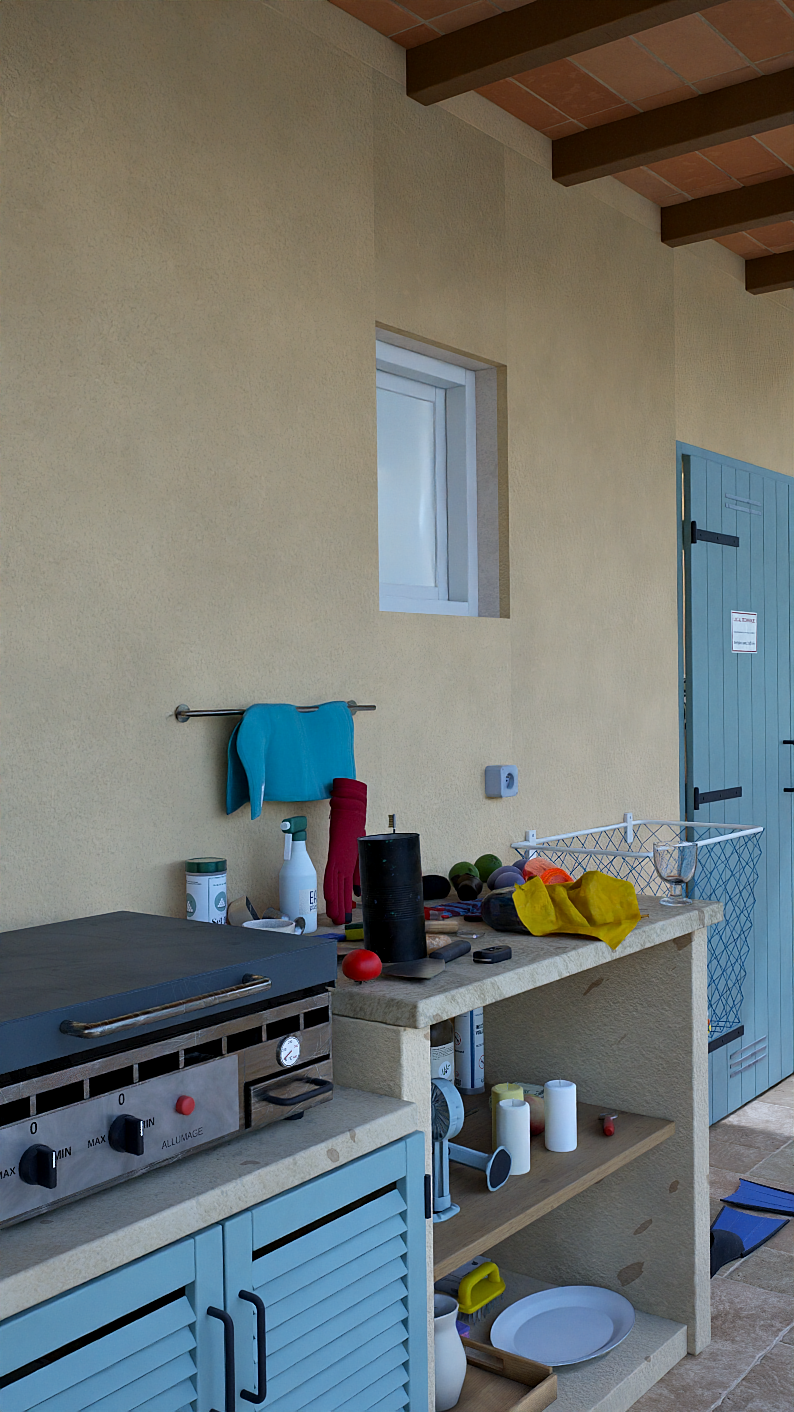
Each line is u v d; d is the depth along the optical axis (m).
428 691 2.879
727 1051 4.064
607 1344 2.524
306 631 2.562
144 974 1.591
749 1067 4.198
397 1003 1.867
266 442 2.473
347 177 2.662
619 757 3.571
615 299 3.555
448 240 2.940
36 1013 1.405
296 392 2.540
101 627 2.162
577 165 3.246
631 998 2.698
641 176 3.531
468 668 3.001
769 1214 3.330
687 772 3.886
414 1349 1.846
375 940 2.074
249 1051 1.669
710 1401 2.466
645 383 3.694
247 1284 1.582
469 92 3.006
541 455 3.253
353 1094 1.884
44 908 2.072
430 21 2.699
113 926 1.920
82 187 2.132
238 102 2.415
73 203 2.117
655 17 2.499
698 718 3.901
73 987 1.526
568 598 3.356
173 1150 1.566
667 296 3.803
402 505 3.069
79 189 2.127
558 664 3.317
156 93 2.257
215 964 1.643
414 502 3.106
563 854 3.336
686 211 3.717
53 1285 1.349
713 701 3.984
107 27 2.173
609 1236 2.741
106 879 2.170
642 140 3.139
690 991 2.618
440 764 2.915
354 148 2.679
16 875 2.030
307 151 2.565
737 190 3.625
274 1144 1.681
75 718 2.120
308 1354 1.668
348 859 2.455
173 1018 1.559
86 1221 1.445
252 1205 1.606
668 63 2.892
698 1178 2.634
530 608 3.212
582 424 3.414
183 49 2.307
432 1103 2.191
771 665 4.344
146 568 2.239
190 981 1.580
